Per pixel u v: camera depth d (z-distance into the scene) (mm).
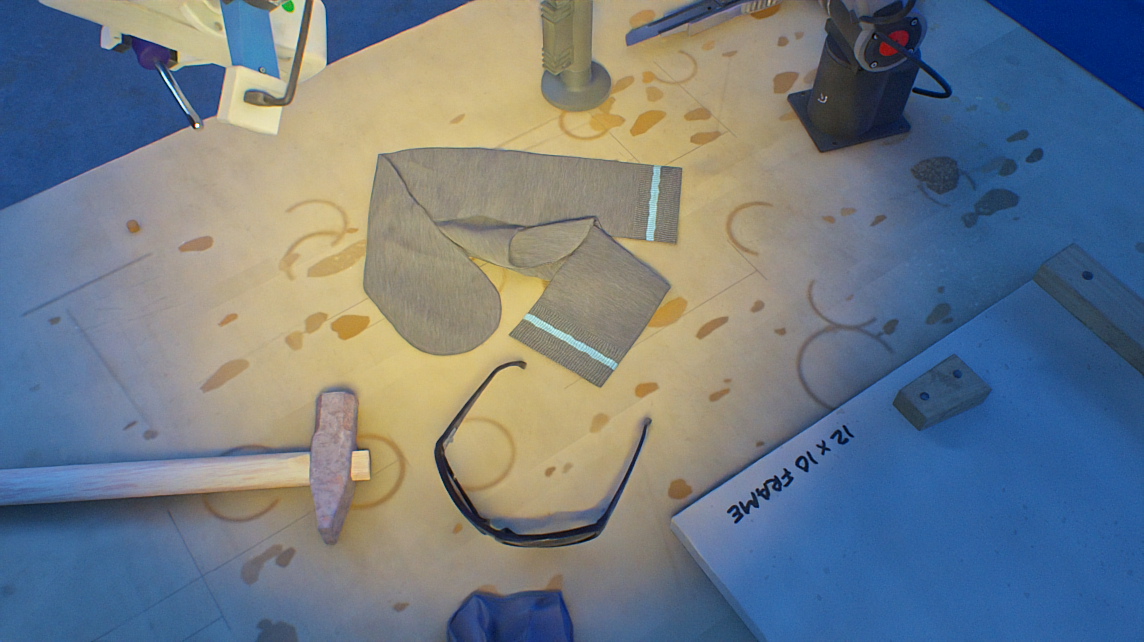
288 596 721
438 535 747
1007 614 697
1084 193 933
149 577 728
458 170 938
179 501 761
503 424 798
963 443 770
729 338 844
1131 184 939
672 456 783
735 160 954
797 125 980
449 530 749
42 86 2233
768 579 710
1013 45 1044
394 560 736
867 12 825
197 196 928
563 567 733
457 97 1000
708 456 783
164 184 936
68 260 887
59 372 823
